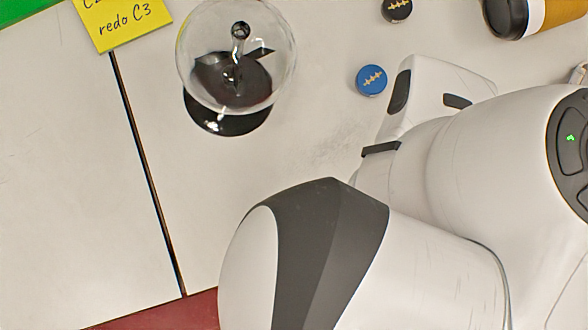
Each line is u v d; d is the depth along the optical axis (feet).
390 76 2.694
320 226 1.143
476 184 1.279
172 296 2.468
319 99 2.647
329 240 1.126
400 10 2.694
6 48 2.544
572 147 1.169
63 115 2.528
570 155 1.164
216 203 2.539
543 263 1.191
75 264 2.448
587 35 2.818
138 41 2.604
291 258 1.130
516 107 1.258
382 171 1.570
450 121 1.419
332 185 1.219
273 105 2.623
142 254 2.480
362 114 2.657
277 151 2.596
